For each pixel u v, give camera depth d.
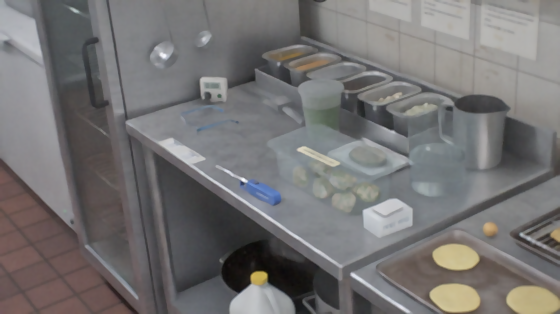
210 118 2.567
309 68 2.581
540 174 2.118
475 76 2.432
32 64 3.482
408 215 1.924
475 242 1.836
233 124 2.515
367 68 2.614
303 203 2.070
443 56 2.515
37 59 3.392
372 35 2.757
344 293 1.900
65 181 3.600
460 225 1.930
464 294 1.683
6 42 3.721
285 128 2.464
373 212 1.920
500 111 2.166
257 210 2.059
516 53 2.277
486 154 2.129
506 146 2.230
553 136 2.096
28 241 3.758
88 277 3.468
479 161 2.139
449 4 2.426
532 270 1.722
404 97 2.333
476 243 1.833
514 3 2.231
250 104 2.640
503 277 1.739
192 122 2.550
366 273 1.789
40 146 3.753
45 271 3.531
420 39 2.575
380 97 2.412
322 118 2.321
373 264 1.817
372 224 1.914
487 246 1.811
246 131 2.465
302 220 1.999
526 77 2.277
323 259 1.866
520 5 2.217
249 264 2.928
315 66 2.644
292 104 2.550
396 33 2.657
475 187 2.079
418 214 1.985
